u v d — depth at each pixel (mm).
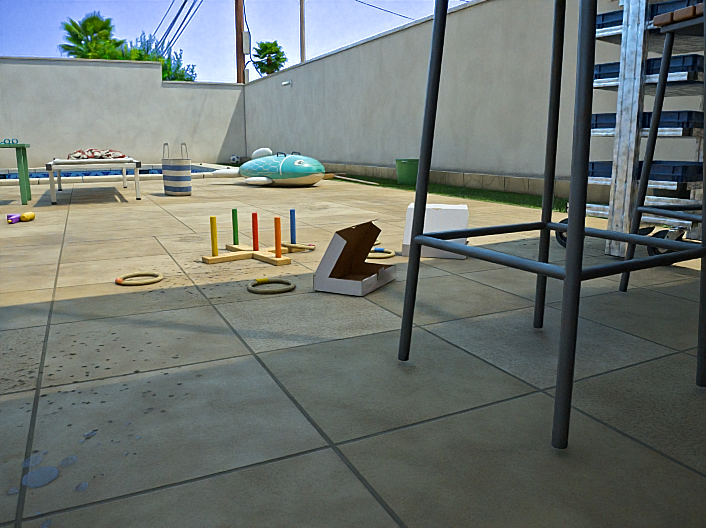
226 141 12584
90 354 1133
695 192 2400
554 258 2090
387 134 6971
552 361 1094
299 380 1012
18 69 10512
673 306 1459
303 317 1383
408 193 4887
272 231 2758
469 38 5365
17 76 10527
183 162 4604
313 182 5579
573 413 879
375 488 689
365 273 1815
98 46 14909
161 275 1771
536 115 4685
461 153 5666
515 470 725
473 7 5262
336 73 8126
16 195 4974
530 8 4611
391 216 3322
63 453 762
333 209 3688
